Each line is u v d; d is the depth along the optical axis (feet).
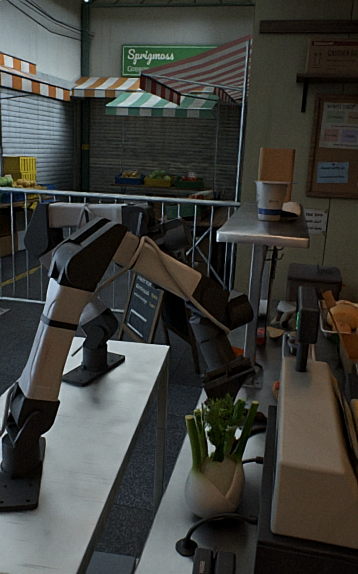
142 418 3.747
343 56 9.804
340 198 11.092
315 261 11.503
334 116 10.710
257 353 4.833
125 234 2.793
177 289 3.094
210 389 3.210
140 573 2.283
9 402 2.947
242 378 3.202
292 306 6.043
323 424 2.254
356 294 11.477
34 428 2.824
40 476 2.921
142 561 2.350
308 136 10.946
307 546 2.003
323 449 2.063
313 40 9.834
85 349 4.295
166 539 2.488
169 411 9.776
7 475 2.885
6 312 14.990
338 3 10.269
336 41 9.768
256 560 2.054
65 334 2.841
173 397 10.332
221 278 20.086
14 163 26.976
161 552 2.407
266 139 11.140
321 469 1.947
